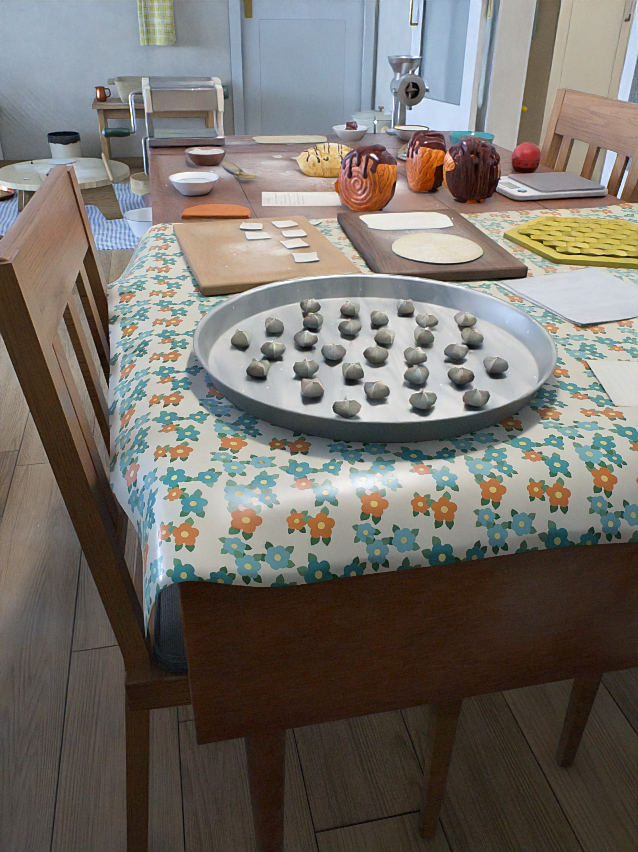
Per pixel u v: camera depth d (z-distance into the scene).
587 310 0.921
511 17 3.314
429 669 0.712
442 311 0.909
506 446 0.641
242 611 0.620
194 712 0.673
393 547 0.568
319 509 0.572
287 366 0.771
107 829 1.108
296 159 1.717
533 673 0.750
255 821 0.913
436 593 0.660
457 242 1.091
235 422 0.671
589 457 0.629
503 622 0.700
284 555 0.551
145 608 0.548
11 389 2.311
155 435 0.651
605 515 0.604
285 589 0.618
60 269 0.760
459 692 0.740
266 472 0.602
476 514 0.586
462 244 1.083
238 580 0.530
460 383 0.730
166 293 0.954
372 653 0.683
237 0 4.771
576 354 0.812
